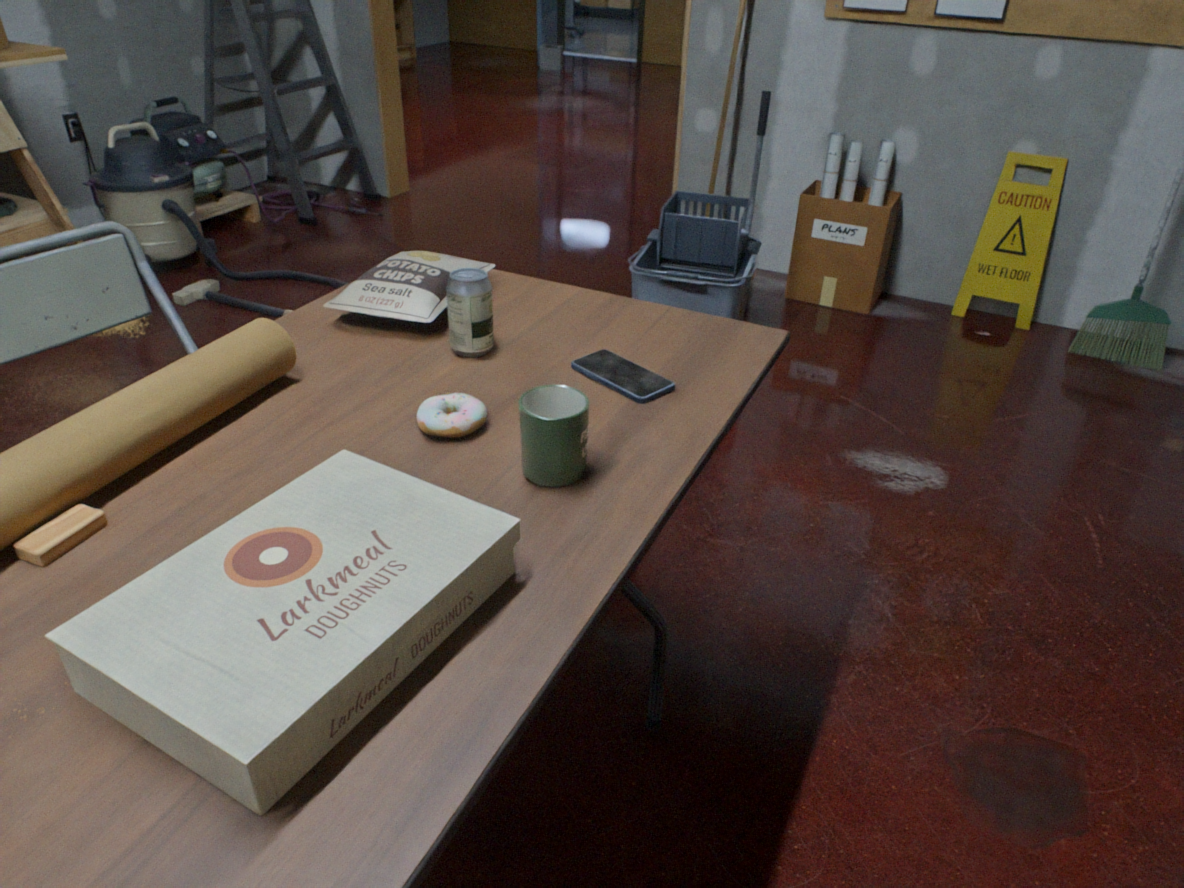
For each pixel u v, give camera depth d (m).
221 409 1.103
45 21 3.458
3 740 0.693
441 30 9.236
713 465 2.415
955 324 3.304
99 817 0.639
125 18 3.749
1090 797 1.537
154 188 3.230
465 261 1.482
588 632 0.831
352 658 0.688
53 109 3.575
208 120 4.090
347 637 0.708
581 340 1.362
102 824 0.634
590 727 1.633
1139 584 2.037
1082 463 2.484
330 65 4.120
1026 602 1.971
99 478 0.949
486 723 0.723
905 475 2.401
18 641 0.784
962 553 2.115
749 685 1.734
